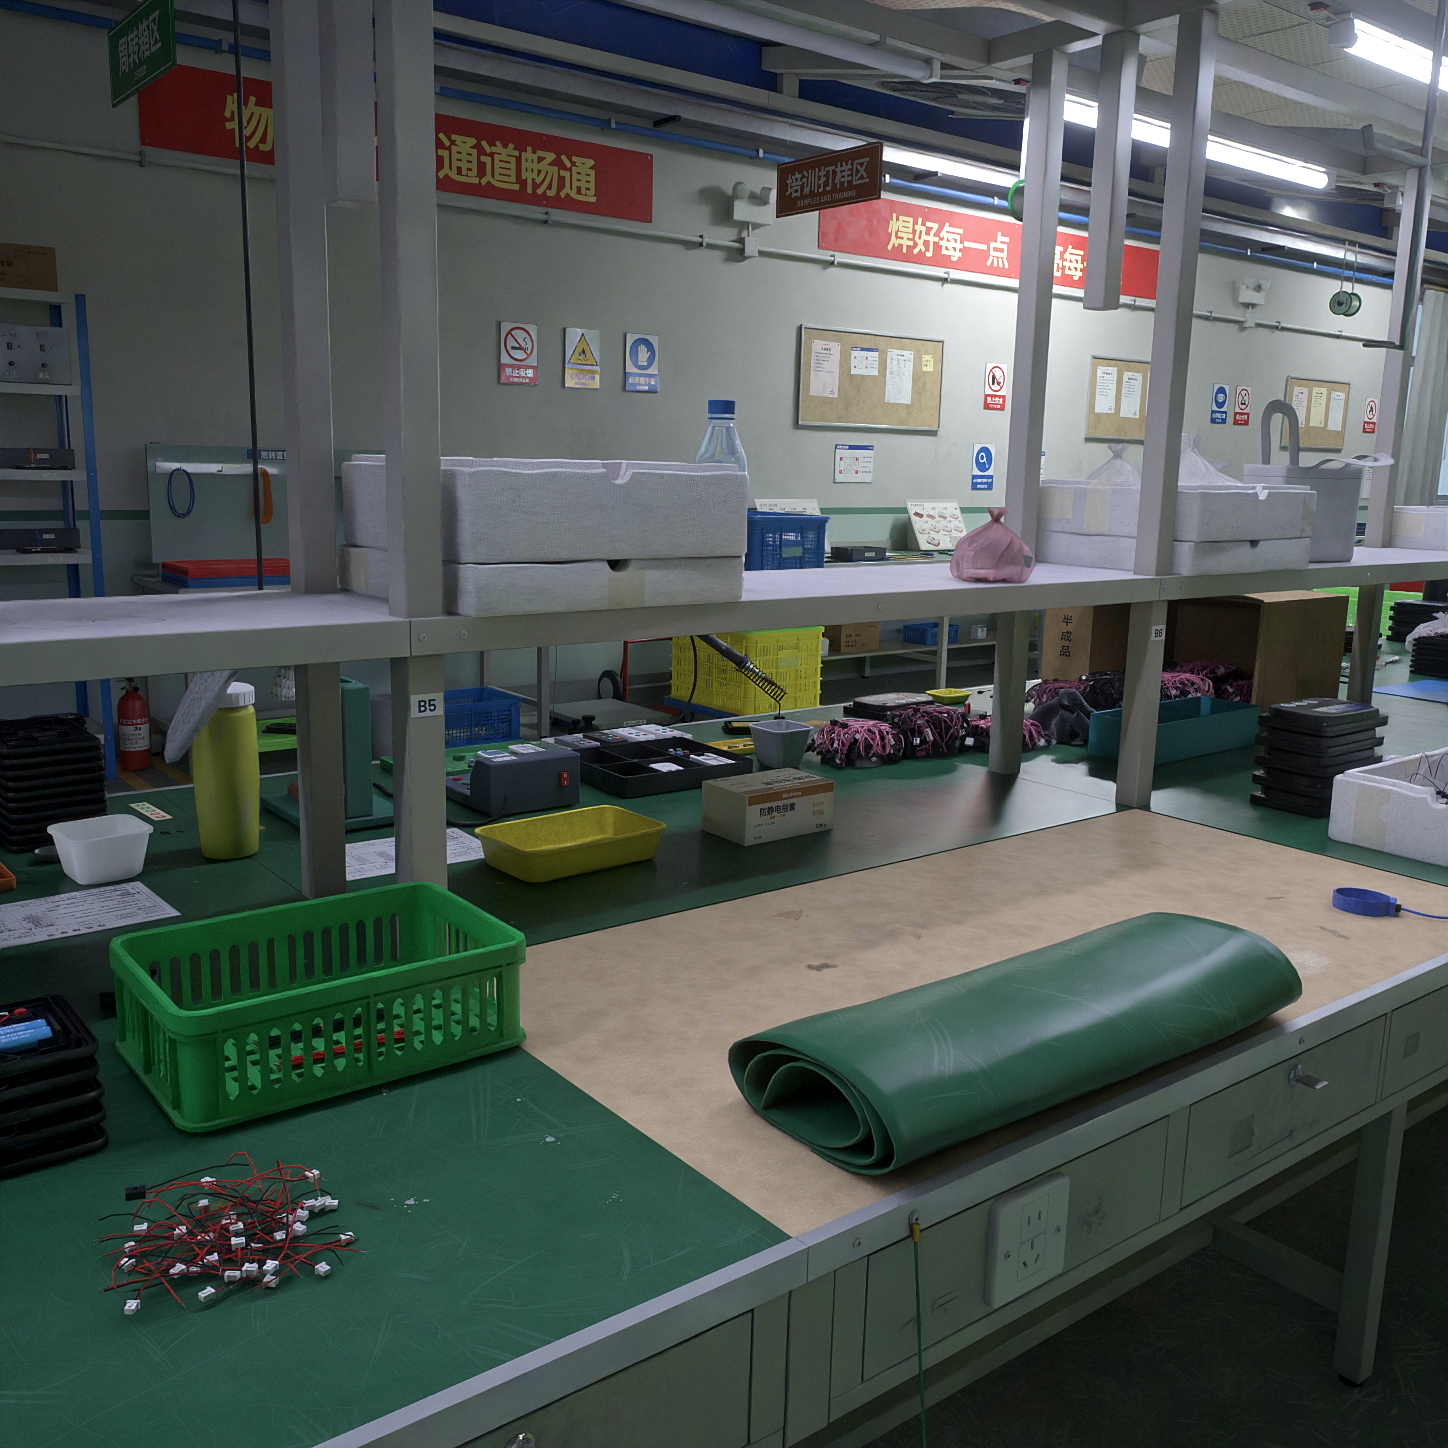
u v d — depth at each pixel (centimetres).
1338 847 189.8
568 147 634.8
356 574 151.2
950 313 806.6
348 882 163.7
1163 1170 117.7
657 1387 84.3
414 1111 107.4
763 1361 89.9
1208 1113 120.6
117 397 533.4
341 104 130.5
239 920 121.9
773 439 739.8
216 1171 97.8
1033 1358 195.8
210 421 556.6
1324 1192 242.9
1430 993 145.7
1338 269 1044.0
